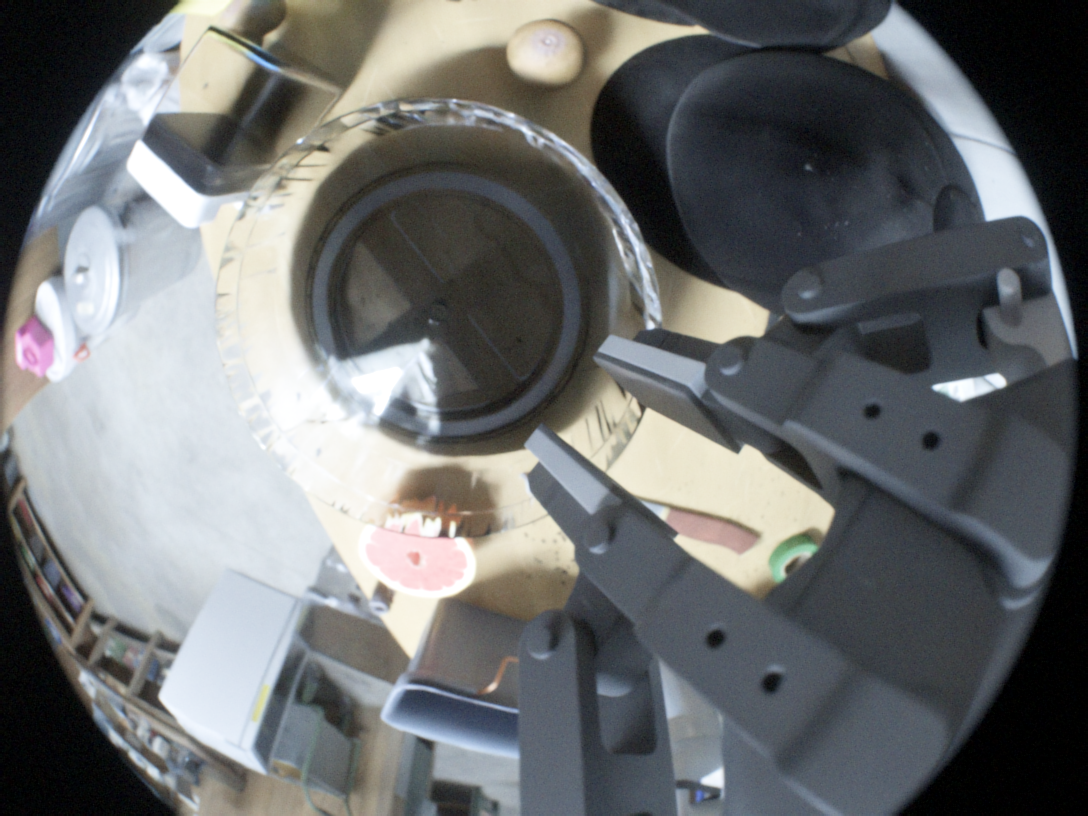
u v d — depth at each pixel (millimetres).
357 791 1786
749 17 184
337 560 1489
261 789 1687
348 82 263
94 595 2347
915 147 131
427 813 1940
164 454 1517
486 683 402
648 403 113
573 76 227
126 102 480
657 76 245
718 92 198
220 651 1419
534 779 50
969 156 176
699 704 392
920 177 135
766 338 76
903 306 53
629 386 111
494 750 434
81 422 1466
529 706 60
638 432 395
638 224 304
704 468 411
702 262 302
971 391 242
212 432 1455
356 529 454
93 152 491
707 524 432
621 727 67
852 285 60
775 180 181
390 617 523
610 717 70
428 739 2575
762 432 75
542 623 70
